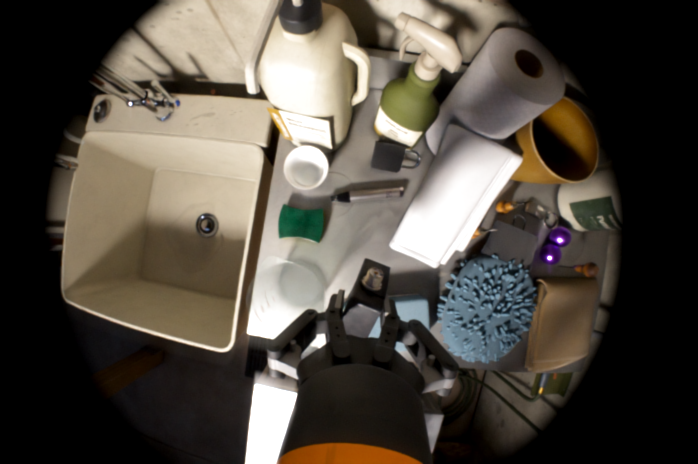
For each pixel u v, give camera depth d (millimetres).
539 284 482
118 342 1447
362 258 511
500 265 451
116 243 770
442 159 387
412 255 459
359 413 101
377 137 516
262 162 564
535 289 448
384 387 117
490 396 1264
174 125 575
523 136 369
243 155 641
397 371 157
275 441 586
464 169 389
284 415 587
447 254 476
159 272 884
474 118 354
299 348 184
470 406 1360
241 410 1408
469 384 1353
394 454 86
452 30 357
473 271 454
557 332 470
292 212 491
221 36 447
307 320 205
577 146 389
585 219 431
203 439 1412
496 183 394
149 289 815
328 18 274
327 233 515
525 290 447
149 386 1433
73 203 595
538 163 356
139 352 1321
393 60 420
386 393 114
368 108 518
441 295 503
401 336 208
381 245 510
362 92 371
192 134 572
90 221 662
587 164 364
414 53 429
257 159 657
